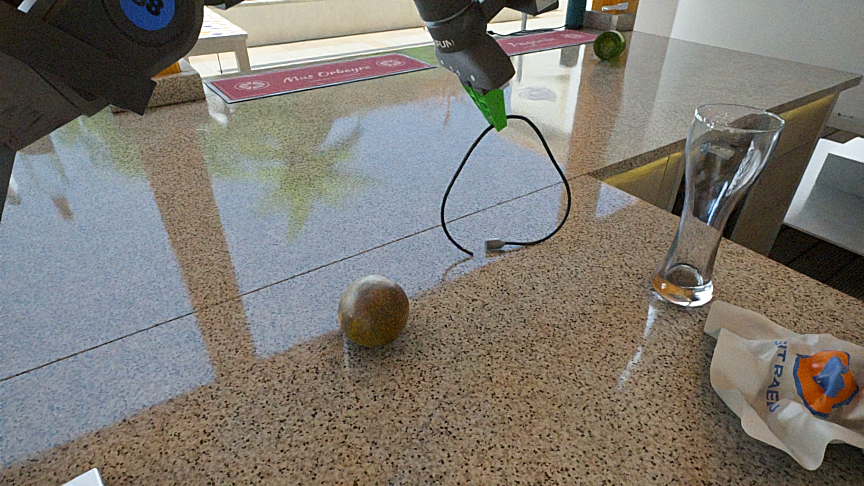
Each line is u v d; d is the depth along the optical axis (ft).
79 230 2.380
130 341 1.766
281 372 1.653
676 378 1.644
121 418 1.497
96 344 1.753
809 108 4.728
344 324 1.613
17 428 1.465
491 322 1.864
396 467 1.372
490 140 3.373
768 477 1.355
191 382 1.614
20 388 1.588
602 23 6.668
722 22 6.749
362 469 1.366
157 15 0.796
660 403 1.559
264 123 3.614
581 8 6.581
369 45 19.857
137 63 0.795
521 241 2.329
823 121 5.106
